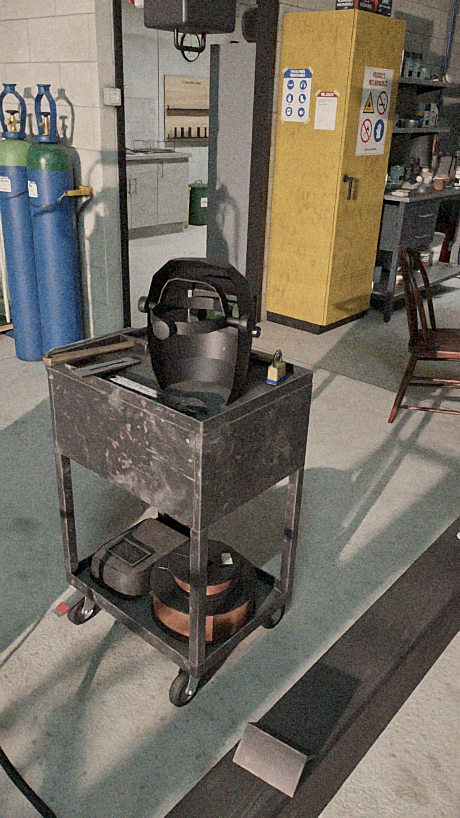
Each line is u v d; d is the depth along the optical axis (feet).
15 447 9.594
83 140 10.909
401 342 14.544
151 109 24.948
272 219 14.636
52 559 7.295
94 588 6.243
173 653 5.425
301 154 13.650
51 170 10.596
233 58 14.058
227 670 5.949
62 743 5.219
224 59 14.216
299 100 13.300
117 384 4.992
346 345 14.233
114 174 11.058
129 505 8.320
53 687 5.711
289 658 6.103
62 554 7.381
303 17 12.707
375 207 14.658
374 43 12.694
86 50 10.225
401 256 9.798
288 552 5.927
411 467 9.455
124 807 4.763
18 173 11.227
